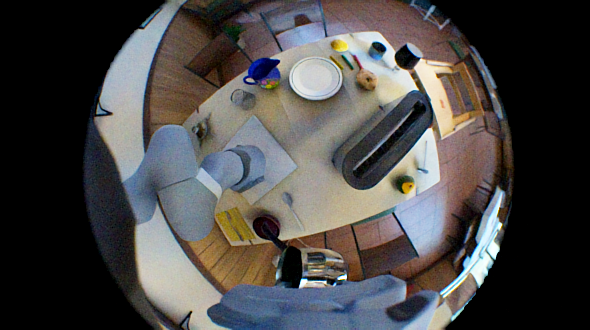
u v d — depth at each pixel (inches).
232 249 28.06
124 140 8.50
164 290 6.93
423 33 20.93
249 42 43.01
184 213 6.82
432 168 16.18
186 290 11.07
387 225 48.83
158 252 10.66
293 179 20.81
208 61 21.05
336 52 15.68
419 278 44.47
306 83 17.18
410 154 16.81
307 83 17.16
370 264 22.01
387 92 15.70
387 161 10.89
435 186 41.24
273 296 3.98
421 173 16.86
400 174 17.73
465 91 22.72
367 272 20.46
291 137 19.66
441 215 42.10
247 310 2.60
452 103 30.17
